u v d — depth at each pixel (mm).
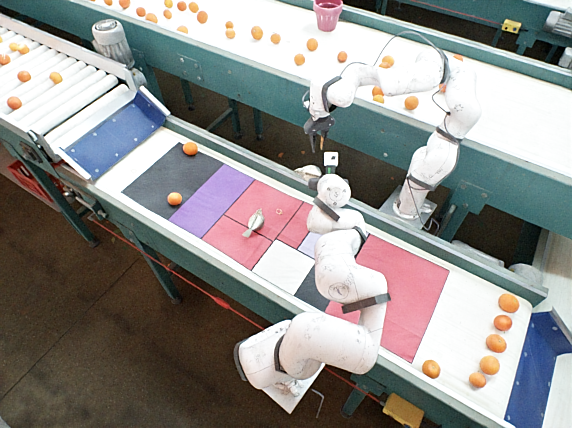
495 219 2717
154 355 2147
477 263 1348
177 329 2238
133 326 2248
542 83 1621
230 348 2172
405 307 1315
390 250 1453
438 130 1207
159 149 1787
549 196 1273
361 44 1804
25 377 2070
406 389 1171
